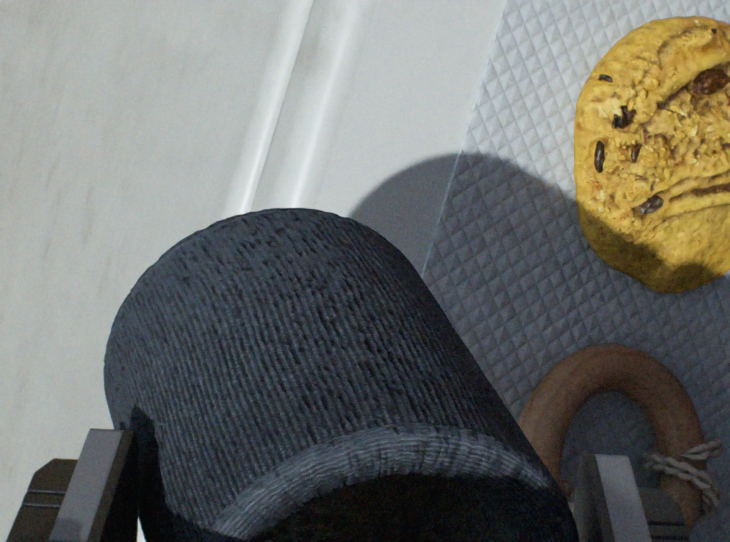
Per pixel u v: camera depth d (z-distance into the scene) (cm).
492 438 23.6
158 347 27.1
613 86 46.1
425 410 23.6
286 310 26.1
